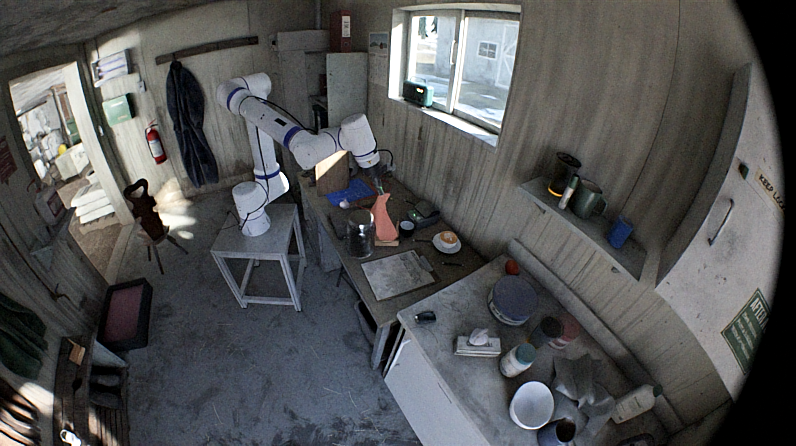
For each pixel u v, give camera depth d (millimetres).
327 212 1467
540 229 822
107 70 1576
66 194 2994
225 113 2585
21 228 660
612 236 454
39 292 709
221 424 996
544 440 346
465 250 1209
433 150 1339
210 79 2300
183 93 2165
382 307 963
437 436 748
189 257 2078
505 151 908
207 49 2091
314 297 1819
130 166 2314
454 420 609
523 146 820
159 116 2227
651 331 360
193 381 1187
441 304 805
